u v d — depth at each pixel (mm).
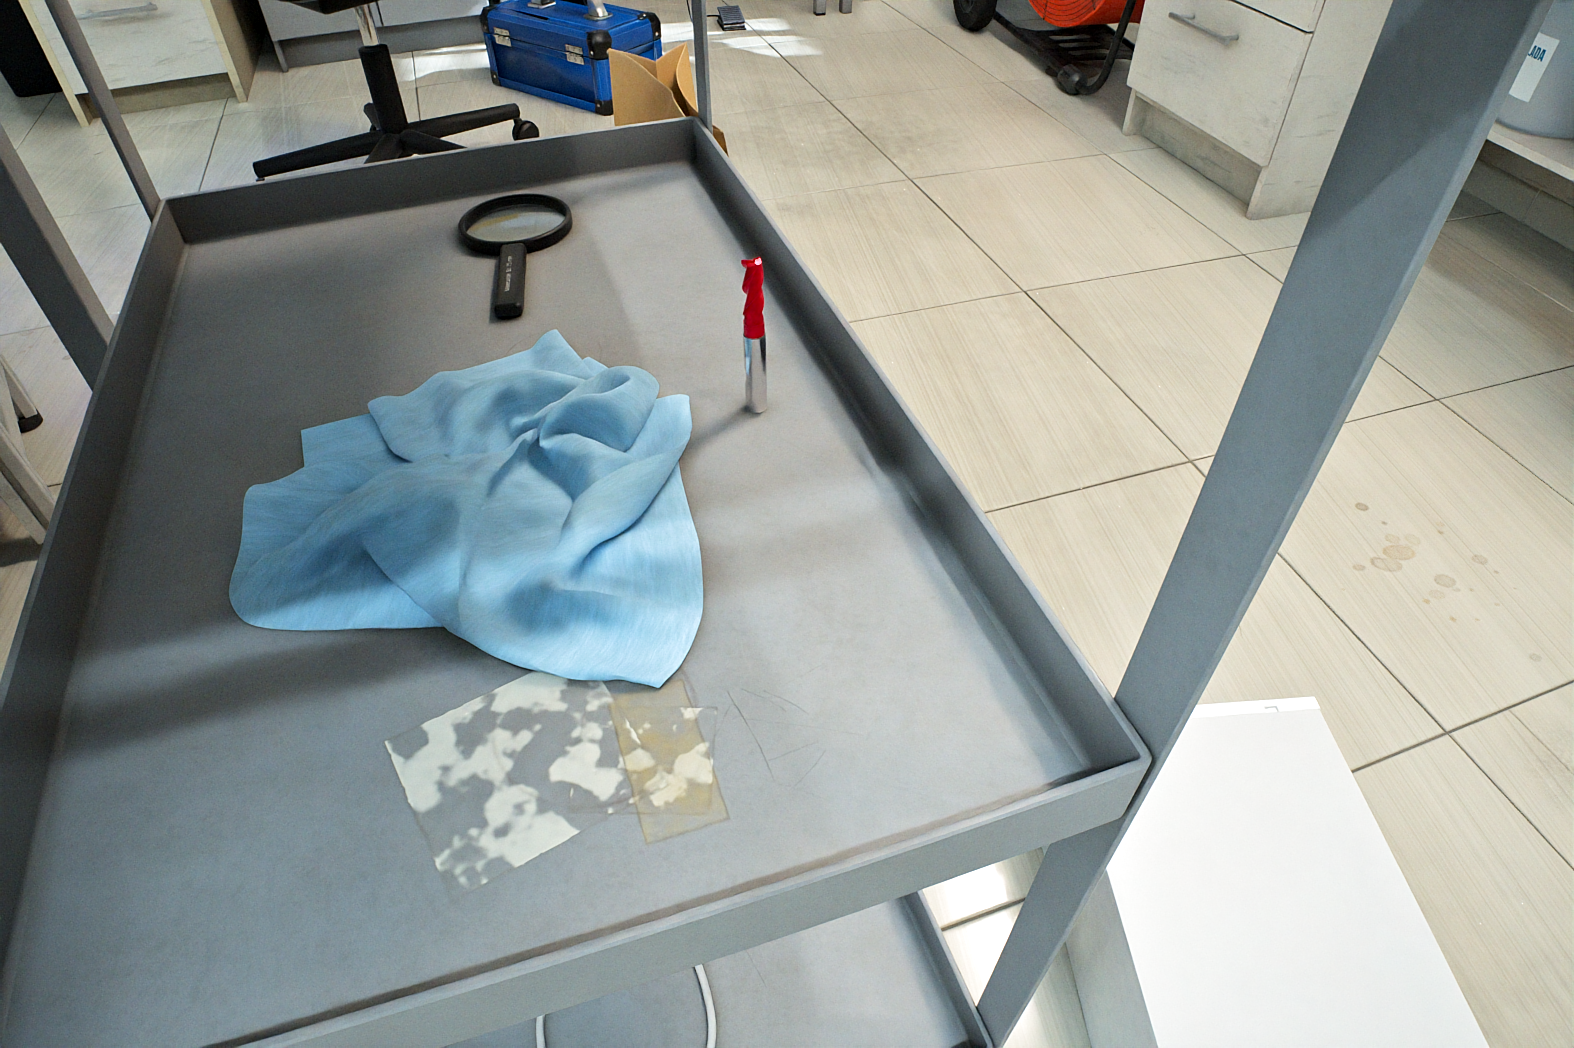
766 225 604
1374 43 1522
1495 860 819
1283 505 235
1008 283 1529
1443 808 857
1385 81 178
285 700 376
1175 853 680
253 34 2366
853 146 1921
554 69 2045
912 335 1415
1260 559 248
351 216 681
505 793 348
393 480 408
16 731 334
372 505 397
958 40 2440
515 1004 280
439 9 2298
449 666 390
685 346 557
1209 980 615
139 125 2053
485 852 331
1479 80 160
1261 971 618
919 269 1557
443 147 1657
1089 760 357
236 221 656
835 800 348
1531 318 1489
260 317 583
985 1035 568
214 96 2151
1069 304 1485
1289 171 1659
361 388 528
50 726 357
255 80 2250
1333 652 992
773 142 1933
